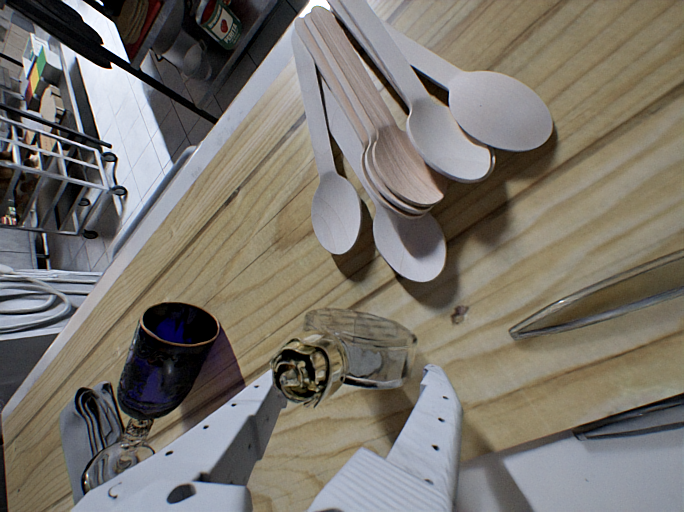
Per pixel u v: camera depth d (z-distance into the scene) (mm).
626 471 94
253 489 173
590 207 101
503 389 111
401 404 131
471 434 115
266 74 196
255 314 182
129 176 2152
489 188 118
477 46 124
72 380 323
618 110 99
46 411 359
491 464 114
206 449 65
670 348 89
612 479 96
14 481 405
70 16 1184
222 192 207
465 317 119
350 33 158
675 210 90
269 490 167
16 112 1858
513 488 110
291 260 170
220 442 67
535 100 107
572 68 106
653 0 96
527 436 106
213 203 212
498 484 112
